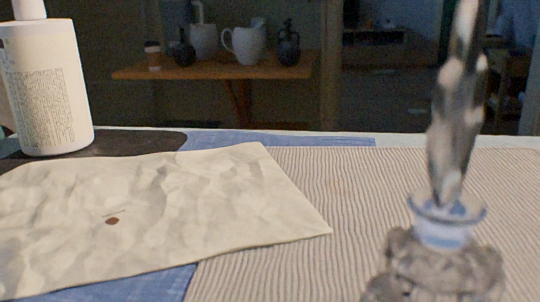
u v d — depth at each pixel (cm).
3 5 228.8
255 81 214.8
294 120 218.0
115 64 227.6
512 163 36.9
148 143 46.0
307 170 37.5
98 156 43.0
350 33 558.7
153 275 25.0
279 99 215.6
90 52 228.1
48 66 40.4
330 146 43.5
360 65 532.1
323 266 24.7
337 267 24.5
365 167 37.6
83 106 44.6
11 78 40.3
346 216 29.8
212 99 223.3
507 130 304.3
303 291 22.7
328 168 37.7
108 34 222.2
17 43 38.9
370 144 43.5
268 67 161.1
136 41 220.4
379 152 40.7
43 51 39.8
